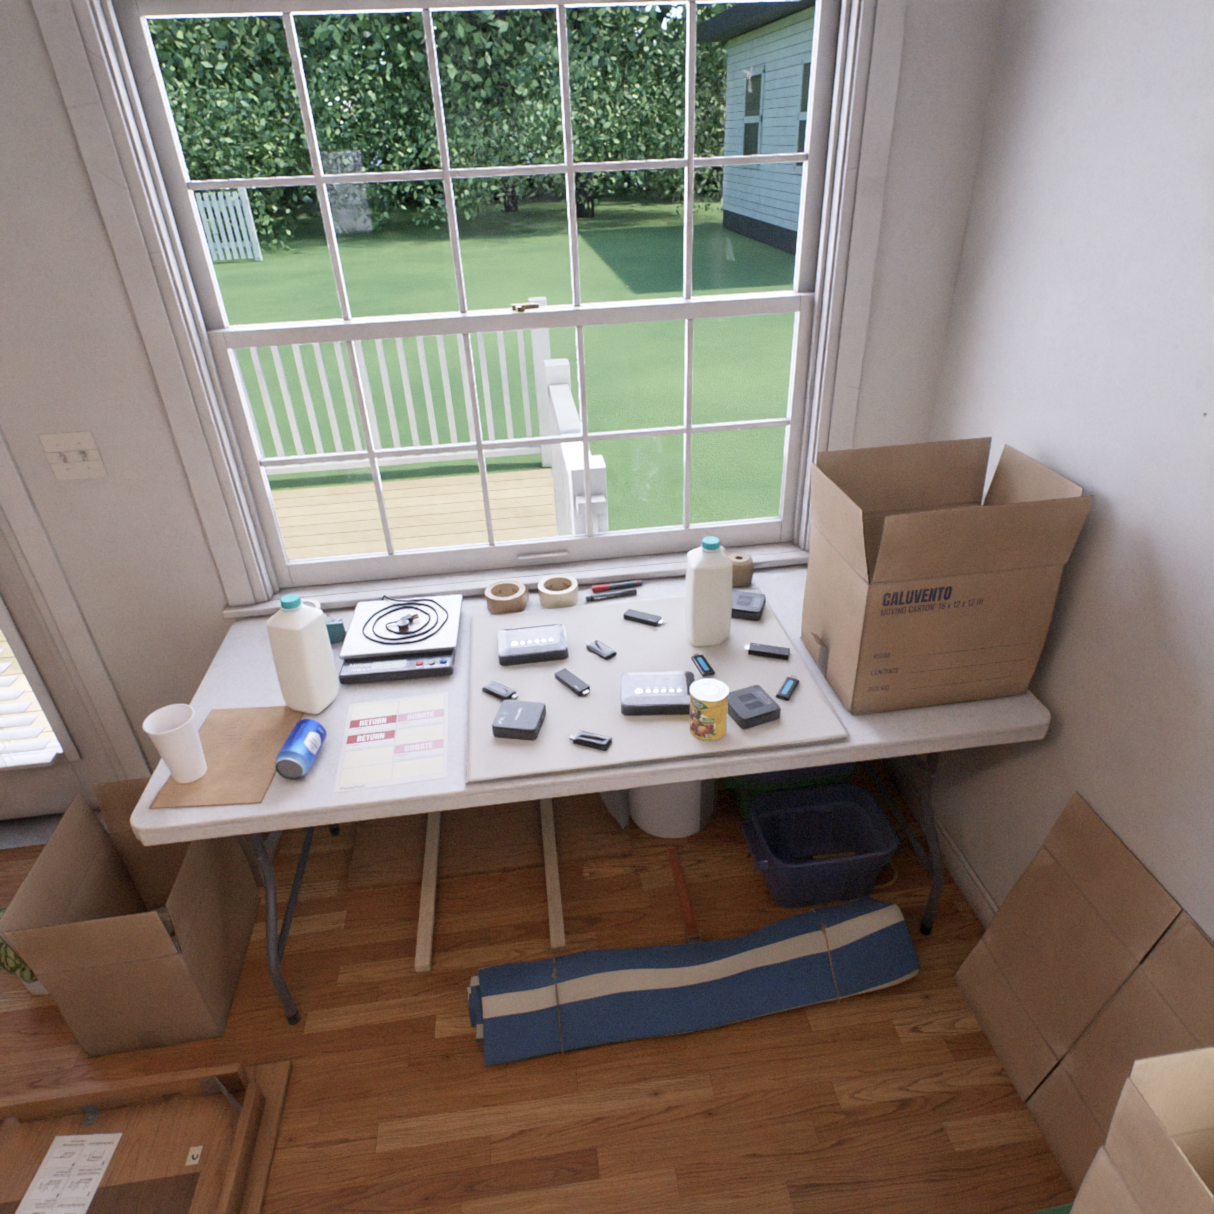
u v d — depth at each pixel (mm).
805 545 2235
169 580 2045
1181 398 1303
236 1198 1539
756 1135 1652
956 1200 1540
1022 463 1644
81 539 1961
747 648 1846
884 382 2021
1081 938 1597
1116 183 1396
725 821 2401
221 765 1590
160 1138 1670
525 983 1811
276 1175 1621
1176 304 1295
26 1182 1608
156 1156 1640
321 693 1708
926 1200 1542
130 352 1761
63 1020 1929
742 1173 1593
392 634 1909
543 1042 1793
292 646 1637
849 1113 1682
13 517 1894
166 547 1999
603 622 1986
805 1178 1582
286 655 1653
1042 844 1793
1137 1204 857
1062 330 1566
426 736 1648
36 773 2430
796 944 1870
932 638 1576
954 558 1479
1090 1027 1555
